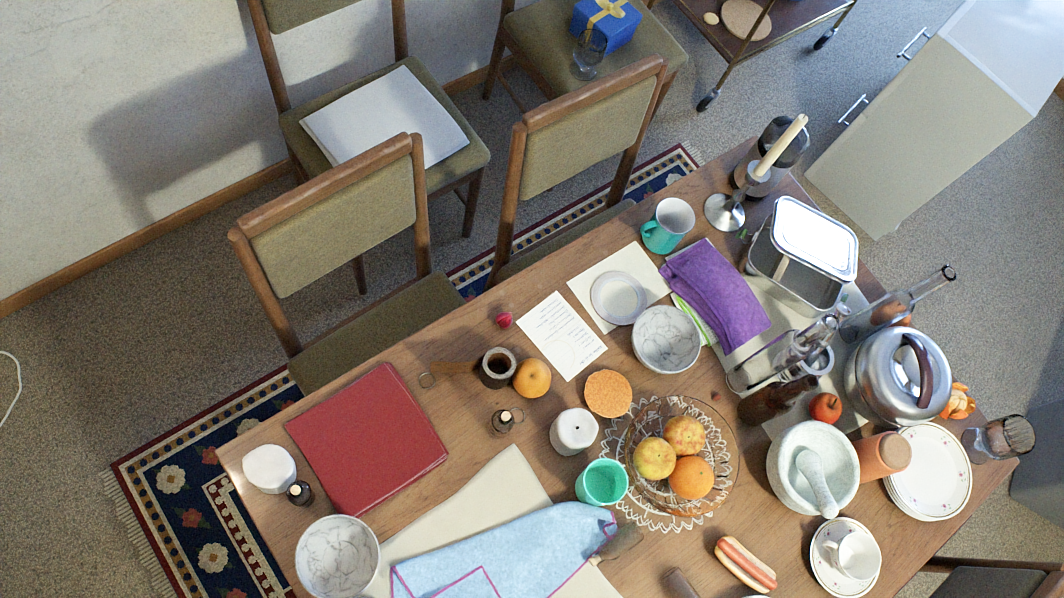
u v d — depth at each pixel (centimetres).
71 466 184.0
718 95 249.9
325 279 213.7
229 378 198.9
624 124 149.8
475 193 200.0
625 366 134.9
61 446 185.4
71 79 146.2
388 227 140.5
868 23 289.4
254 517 115.9
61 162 163.8
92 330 197.9
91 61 145.6
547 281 139.0
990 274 251.1
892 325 140.1
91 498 181.9
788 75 270.9
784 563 125.5
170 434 190.4
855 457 125.0
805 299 145.8
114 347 197.2
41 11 128.6
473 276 220.2
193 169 196.5
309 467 120.1
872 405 129.3
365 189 125.5
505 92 248.0
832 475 127.8
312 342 162.7
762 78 268.2
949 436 134.8
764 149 138.9
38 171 161.4
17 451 183.1
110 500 182.5
